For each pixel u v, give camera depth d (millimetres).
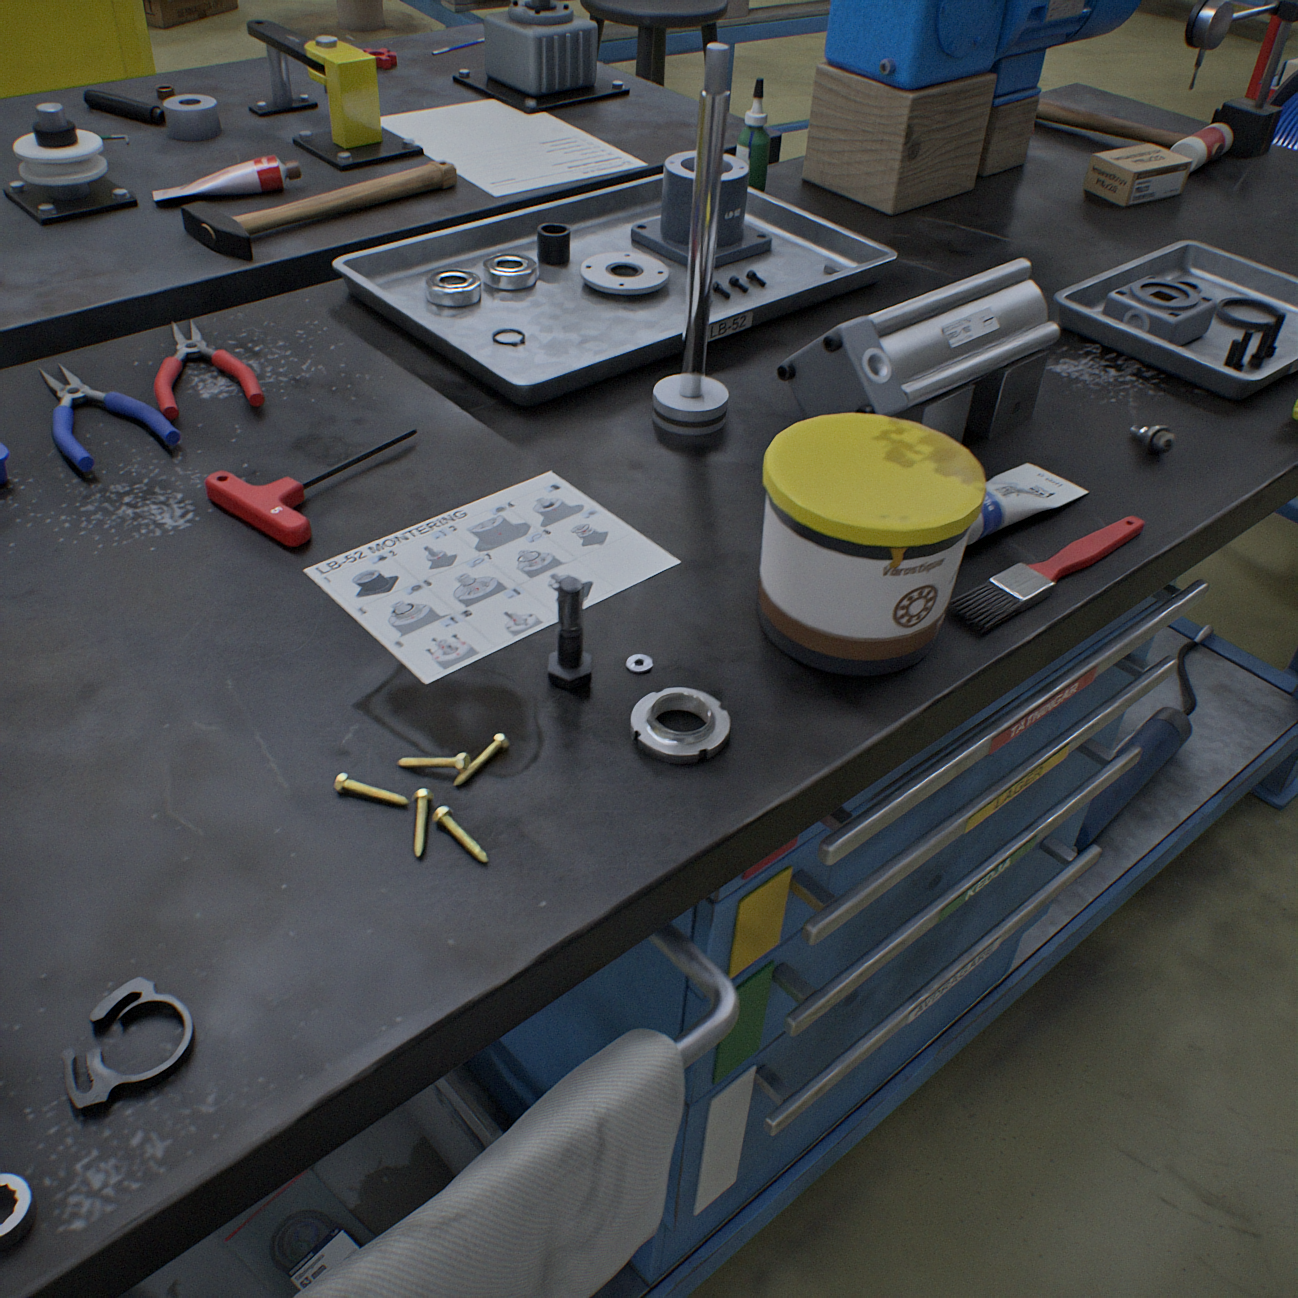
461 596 851
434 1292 589
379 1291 574
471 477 966
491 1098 1349
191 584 847
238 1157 545
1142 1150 1550
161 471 949
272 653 797
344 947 630
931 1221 1467
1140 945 1791
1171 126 1744
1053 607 879
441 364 1102
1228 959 1780
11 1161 537
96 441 977
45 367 1061
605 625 837
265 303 1175
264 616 825
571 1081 667
